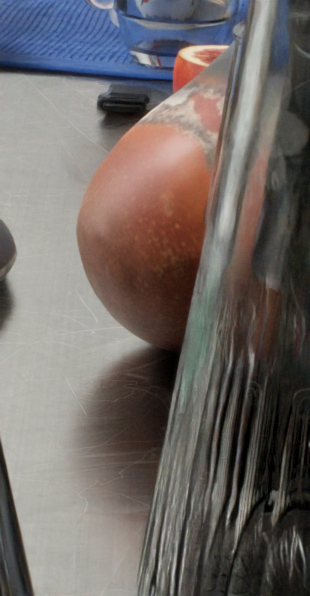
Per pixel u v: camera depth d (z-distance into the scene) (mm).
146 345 623
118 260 574
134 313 583
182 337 586
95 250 582
